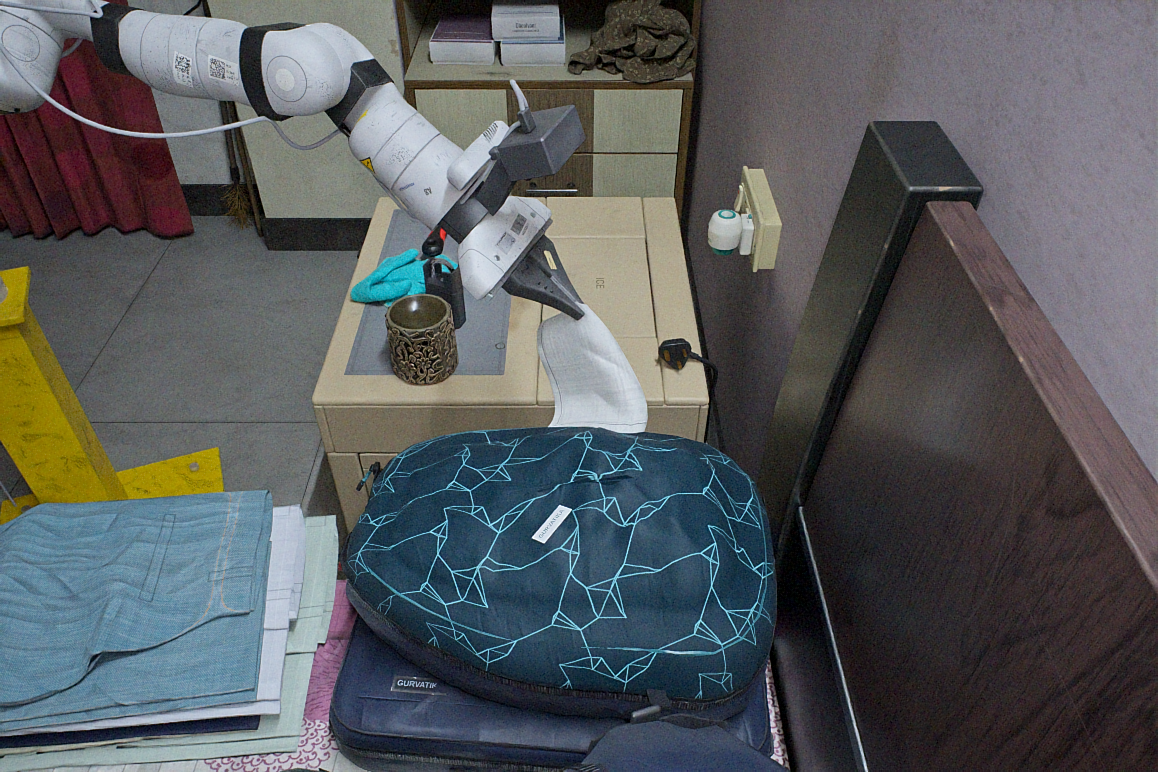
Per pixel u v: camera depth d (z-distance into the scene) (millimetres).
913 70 768
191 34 757
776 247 1278
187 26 761
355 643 849
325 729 874
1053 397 447
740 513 789
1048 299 549
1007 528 470
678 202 2220
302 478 1800
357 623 870
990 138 625
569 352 871
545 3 2085
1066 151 529
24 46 796
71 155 2333
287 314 2220
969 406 519
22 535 934
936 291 571
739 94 1578
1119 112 477
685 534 709
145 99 2210
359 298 1296
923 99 746
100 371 2053
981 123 639
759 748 773
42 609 880
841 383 718
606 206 1523
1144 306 456
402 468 850
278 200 2349
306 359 2087
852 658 672
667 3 2405
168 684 840
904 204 608
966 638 503
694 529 719
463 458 820
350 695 807
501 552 735
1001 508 477
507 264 790
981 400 506
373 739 786
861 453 676
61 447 1417
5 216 2419
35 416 1364
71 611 879
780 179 1263
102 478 1506
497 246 791
